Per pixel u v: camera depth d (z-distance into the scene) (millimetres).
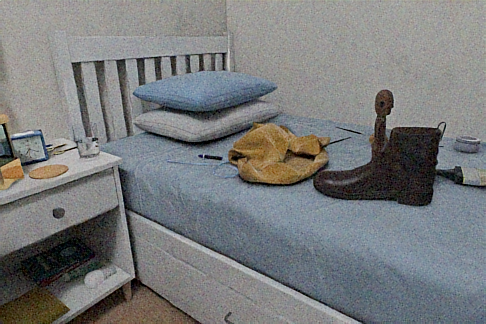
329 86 1635
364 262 658
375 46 1452
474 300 551
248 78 1444
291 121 1611
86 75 1252
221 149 1218
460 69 1289
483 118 1292
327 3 1521
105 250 1257
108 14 1321
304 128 1485
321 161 968
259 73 1862
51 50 1154
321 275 733
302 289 781
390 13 1378
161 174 1022
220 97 1224
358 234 684
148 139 1352
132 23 1415
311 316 773
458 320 576
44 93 1191
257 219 805
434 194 853
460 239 663
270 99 1870
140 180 1077
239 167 942
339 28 1522
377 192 814
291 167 906
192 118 1238
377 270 645
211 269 963
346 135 1371
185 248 1013
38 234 885
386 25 1401
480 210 772
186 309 1118
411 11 1331
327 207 793
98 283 1115
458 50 1275
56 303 1047
